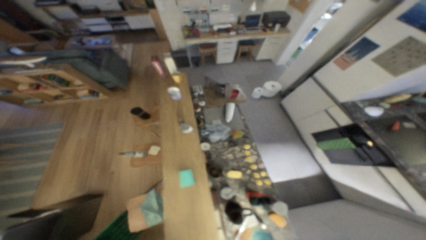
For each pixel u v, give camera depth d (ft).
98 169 5.579
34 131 6.469
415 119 3.711
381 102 4.025
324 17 6.656
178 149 2.352
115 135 6.402
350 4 3.638
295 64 6.051
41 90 6.083
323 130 4.993
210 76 8.651
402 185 3.158
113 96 7.695
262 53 8.750
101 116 6.967
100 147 6.082
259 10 7.279
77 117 6.924
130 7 10.043
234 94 3.740
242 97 4.001
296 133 6.528
